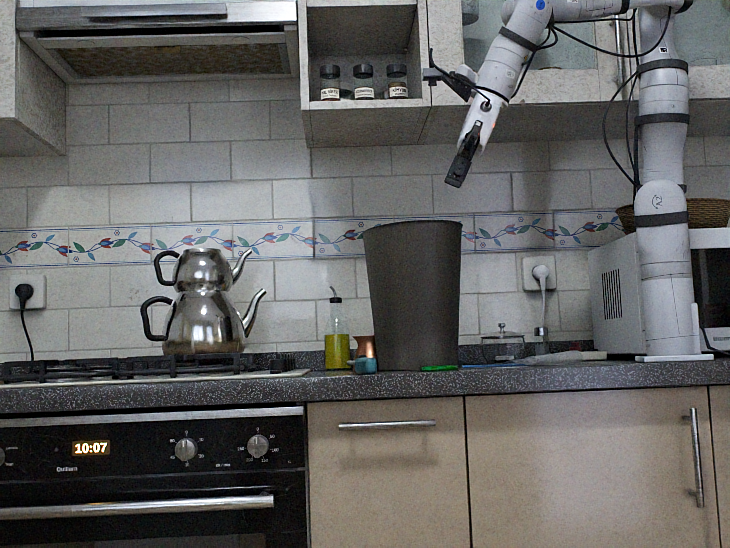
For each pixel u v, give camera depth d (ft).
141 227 6.734
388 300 5.509
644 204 5.061
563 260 6.830
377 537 4.686
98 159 6.781
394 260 5.465
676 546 4.740
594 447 4.784
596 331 6.569
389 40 6.594
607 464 4.776
